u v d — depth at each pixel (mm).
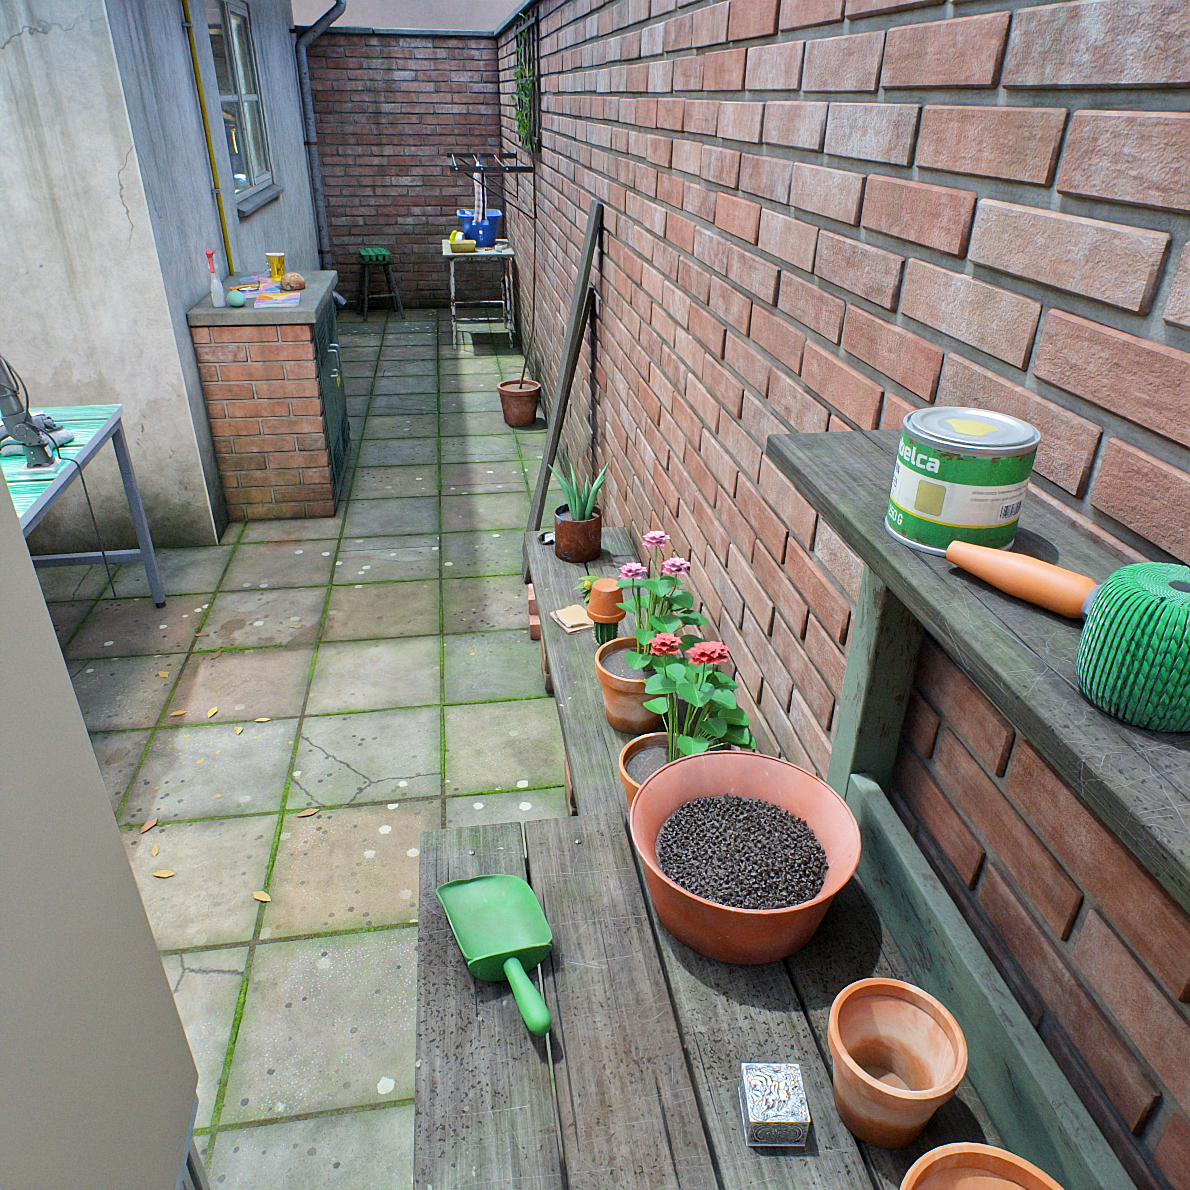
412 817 2245
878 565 668
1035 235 749
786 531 1379
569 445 3983
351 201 7067
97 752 2447
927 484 641
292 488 3724
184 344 3297
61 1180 512
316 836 2183
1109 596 474
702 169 1685
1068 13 694
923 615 607
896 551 661
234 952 1887
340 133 6836
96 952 582
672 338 2008
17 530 518
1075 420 718
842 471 802
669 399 2071
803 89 1208
